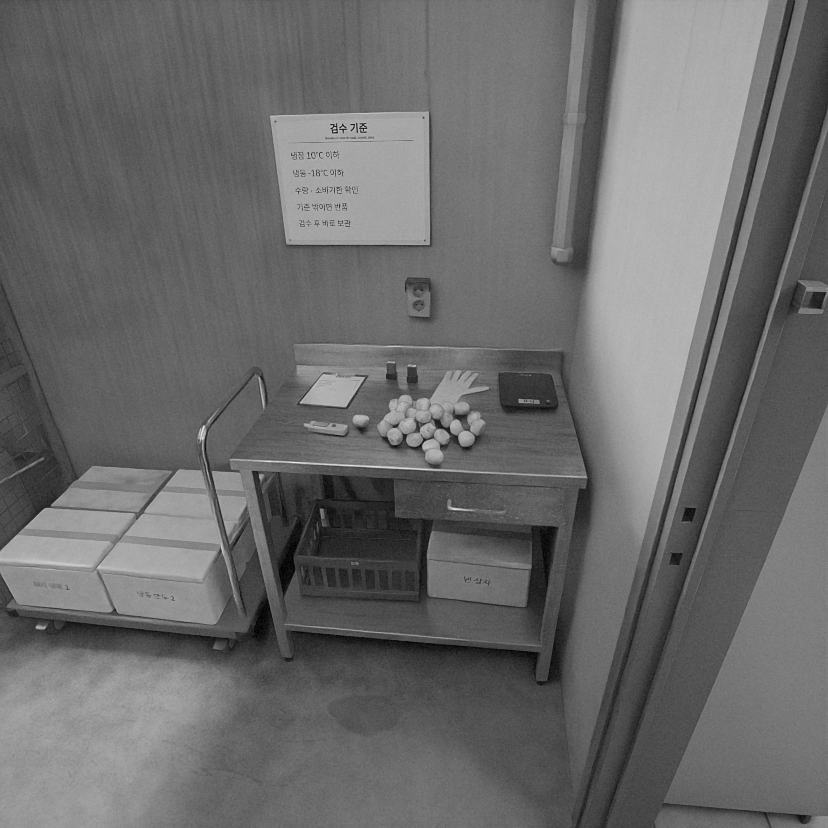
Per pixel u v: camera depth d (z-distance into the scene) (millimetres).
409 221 1617
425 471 1343
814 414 711
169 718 1666
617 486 1161
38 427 2199
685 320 810
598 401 1378
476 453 1397
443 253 1667
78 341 1975
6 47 1518
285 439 1474
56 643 1909
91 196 1705
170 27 1450
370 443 1448
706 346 710
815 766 1233
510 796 1457
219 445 2132
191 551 1755
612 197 1302
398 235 1641
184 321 1884
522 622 1718
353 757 1557
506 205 1577
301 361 1885
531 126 1470
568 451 1395
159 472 2157
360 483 2142
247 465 1400
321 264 1728
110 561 1720
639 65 1097
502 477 1325
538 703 1688
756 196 600
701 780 1309
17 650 1884
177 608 1742
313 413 1595
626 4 1214
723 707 1164
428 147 1513
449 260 1675
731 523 812
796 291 624
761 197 594
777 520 799
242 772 1525
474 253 1656
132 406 2090
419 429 1505
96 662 1841
